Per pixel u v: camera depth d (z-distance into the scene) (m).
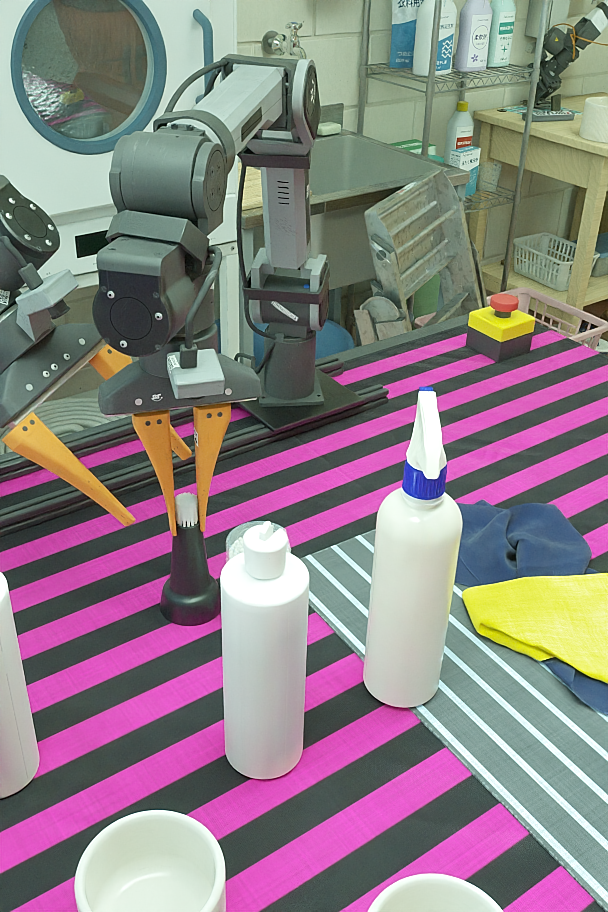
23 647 0.836
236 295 2.066
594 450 1.145
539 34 2.650
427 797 0.712
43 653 0.830
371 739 0.758
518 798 0.711
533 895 0.646
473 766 0.735
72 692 0.793
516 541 0.931
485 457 1.125
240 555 0.665
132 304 0.642
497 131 3.019
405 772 0.732
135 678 0.808
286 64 0.857
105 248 0.640
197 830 0.619
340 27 2.607
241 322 2.189
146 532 0.983
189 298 0.673
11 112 1.554
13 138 1.575
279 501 1.037
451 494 1.057
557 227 3.588
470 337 1.371
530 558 0.914
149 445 0.772
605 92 3.394
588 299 3.071
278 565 0.632
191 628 0.863
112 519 1.001
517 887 0.651
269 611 0.628
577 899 0.644
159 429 0.767
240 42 2.448
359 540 0.978
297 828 0.687
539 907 0.638
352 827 0.688
